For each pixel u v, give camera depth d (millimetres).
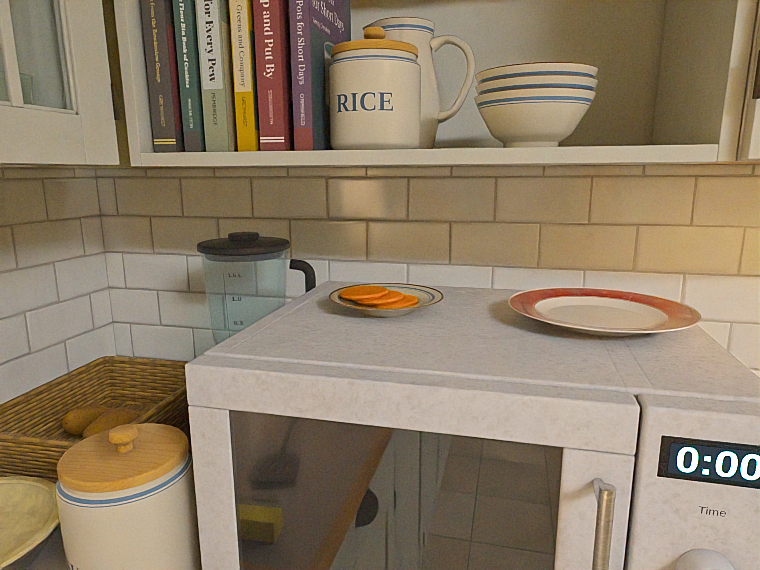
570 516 451
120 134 1080
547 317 603
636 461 437
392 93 662
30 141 584
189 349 1142
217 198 1052
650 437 421
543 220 912
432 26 797
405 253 983
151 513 547
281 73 679
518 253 933
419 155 640
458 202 941
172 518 567
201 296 1108
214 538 550
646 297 684
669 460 420
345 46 661
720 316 876
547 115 629
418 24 776
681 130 693
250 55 684
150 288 1134
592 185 883
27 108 583
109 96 692
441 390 456
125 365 1106
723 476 413
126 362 1105
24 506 764
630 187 869
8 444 790
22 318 955
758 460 404
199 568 625
